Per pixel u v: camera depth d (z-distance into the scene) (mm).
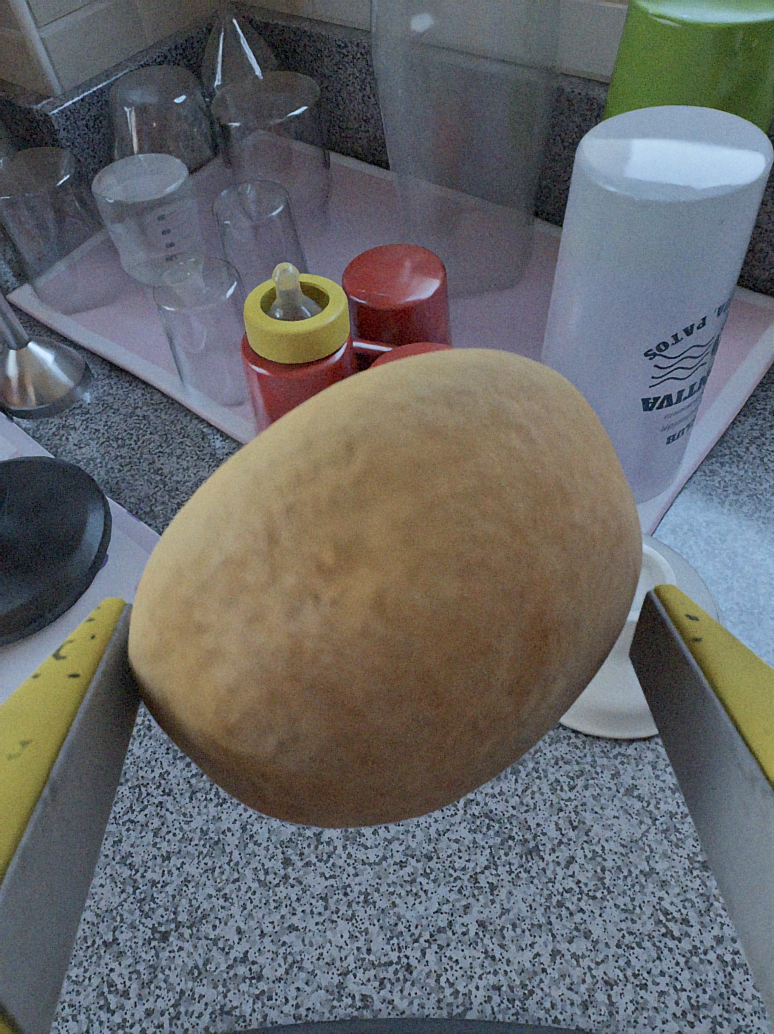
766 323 456
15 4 501
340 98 601
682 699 100
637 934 278
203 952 290
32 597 365
